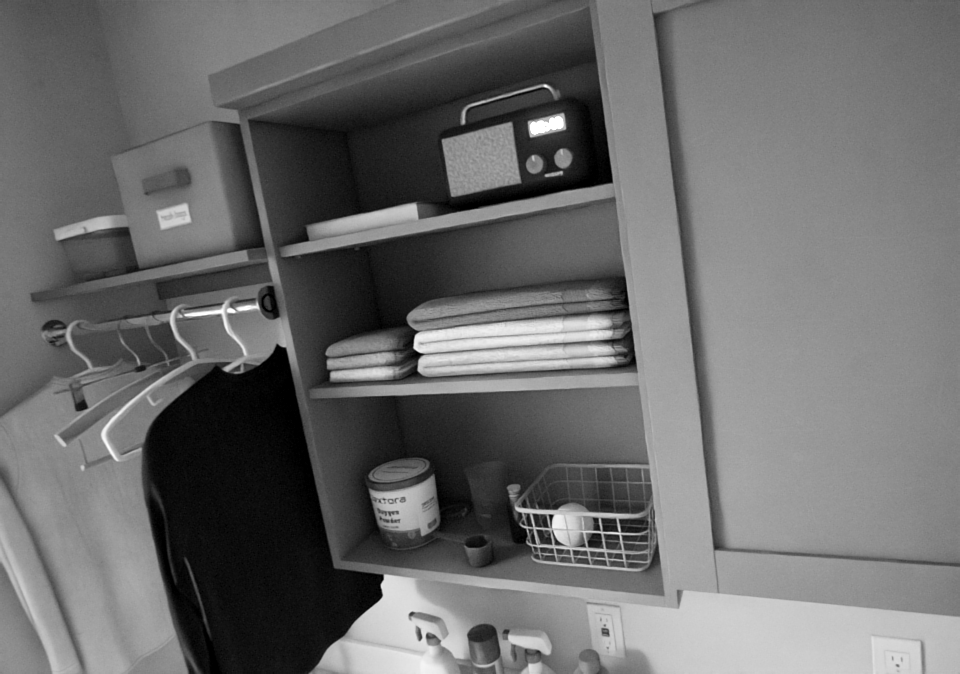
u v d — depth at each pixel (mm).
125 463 1355
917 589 667
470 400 1234
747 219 675
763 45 635
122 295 1495
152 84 1467
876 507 676
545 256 1105
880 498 672
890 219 617
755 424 715
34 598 1166
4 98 1294
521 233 1116
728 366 715
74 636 1236
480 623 1365
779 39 627
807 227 651
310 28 1244
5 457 1148
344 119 1121
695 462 747
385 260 1254
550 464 1185
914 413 642
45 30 1379
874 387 654
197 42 1380
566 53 928
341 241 984
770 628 1082
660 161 695
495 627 1349
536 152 888
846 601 702
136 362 1410
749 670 1115
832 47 609
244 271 1430
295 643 1139
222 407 1035
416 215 970
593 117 1019
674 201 697
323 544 1232
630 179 713
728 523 752
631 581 902
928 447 643
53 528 1206
